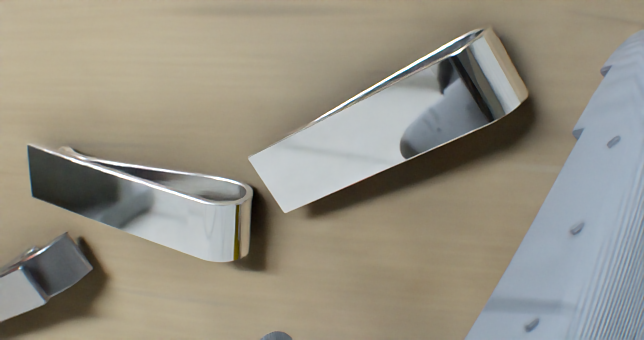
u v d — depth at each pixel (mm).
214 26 167
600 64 148
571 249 66
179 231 177
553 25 147
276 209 182
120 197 180
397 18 156
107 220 185
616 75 81
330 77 165
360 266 182
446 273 177
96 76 181
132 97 181
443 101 147
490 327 68
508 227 168
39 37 181
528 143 159
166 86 177
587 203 69
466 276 176
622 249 63
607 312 61
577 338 59
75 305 215
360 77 163
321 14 160
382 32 158
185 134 181
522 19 149
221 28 167
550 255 68
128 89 180
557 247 68
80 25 177
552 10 146
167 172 182
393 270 180
